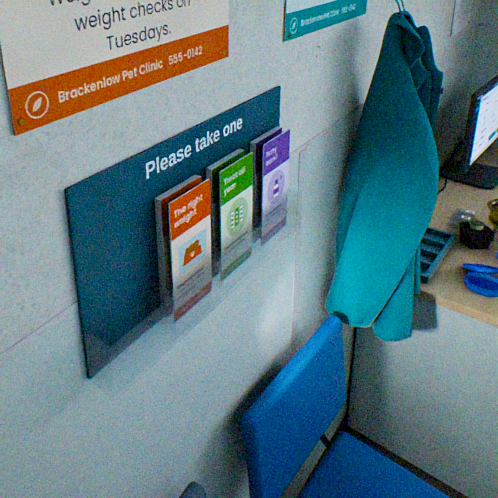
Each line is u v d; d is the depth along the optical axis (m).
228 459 1.059
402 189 1.148
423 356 1.443
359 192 1.203
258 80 0.866
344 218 1.248
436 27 1.679
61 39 0.534
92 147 0.602
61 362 0.628
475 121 1.762
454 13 1.813
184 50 0.693
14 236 0.540
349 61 1.160
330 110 1.129
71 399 0.654
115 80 0.604
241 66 0.817
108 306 0.666
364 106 1.181
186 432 0.901
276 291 1.086
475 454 1.410
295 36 0.930
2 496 0.594
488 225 1.653
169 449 0.867
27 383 0.591
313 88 1.040
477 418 1.378
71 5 0.536
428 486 1.147
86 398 0.676
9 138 0.513
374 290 1.217
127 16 0.600
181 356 0.840
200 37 0.715
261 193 0.875
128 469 0.783
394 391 1.542
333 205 1.252
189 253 0.733
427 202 1.149
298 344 1.247
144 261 0.706
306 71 1.001
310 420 1.122
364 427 1.661
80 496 0.706
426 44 1.110
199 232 0.743
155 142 0.689
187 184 0.726
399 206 1.159
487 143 1.956
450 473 1.482
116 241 0.654
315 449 1.522
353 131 1.262
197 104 0.746
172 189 0.715
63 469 0.668
